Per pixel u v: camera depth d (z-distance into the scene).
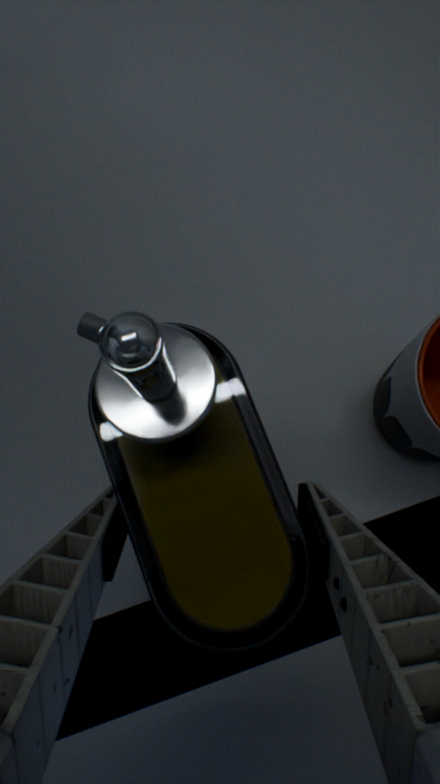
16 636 0.083
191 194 0.259
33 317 0.247
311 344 0.244
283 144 0.264
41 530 0.229
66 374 0.242
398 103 0.268
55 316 0.247
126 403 0.100
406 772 0.067
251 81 0.270
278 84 0.270
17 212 0.257
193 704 0.216
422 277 0.250
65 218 0.257
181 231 0.255
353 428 0.237
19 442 0.237
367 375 0.241
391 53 0.273
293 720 0.215
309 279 0.250
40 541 0.228
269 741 0.214
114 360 0.072
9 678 0.073
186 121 0.266
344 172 0.261
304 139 0.264
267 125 0.266
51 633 0.081
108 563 0.113
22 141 0.265
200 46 0.274
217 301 0.248
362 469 0.234
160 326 0.103
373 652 0.081
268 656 0.219
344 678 0.218
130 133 0.265
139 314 0.075
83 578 0.097
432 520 0.229
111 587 0.225
